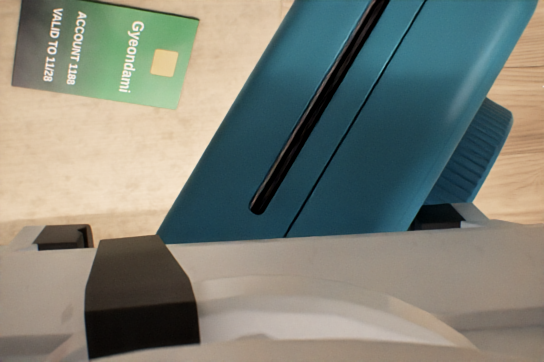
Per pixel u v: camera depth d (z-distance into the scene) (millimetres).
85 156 458
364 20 175
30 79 421
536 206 1618
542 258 122
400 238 133
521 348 99
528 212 1625
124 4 405
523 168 1550
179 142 462
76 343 78
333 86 176
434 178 164
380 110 162
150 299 74
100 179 470
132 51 421
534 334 103
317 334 76
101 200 479
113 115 445
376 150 162
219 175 165
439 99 161
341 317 76
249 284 78
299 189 163
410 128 161
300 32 164
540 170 1560
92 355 71
